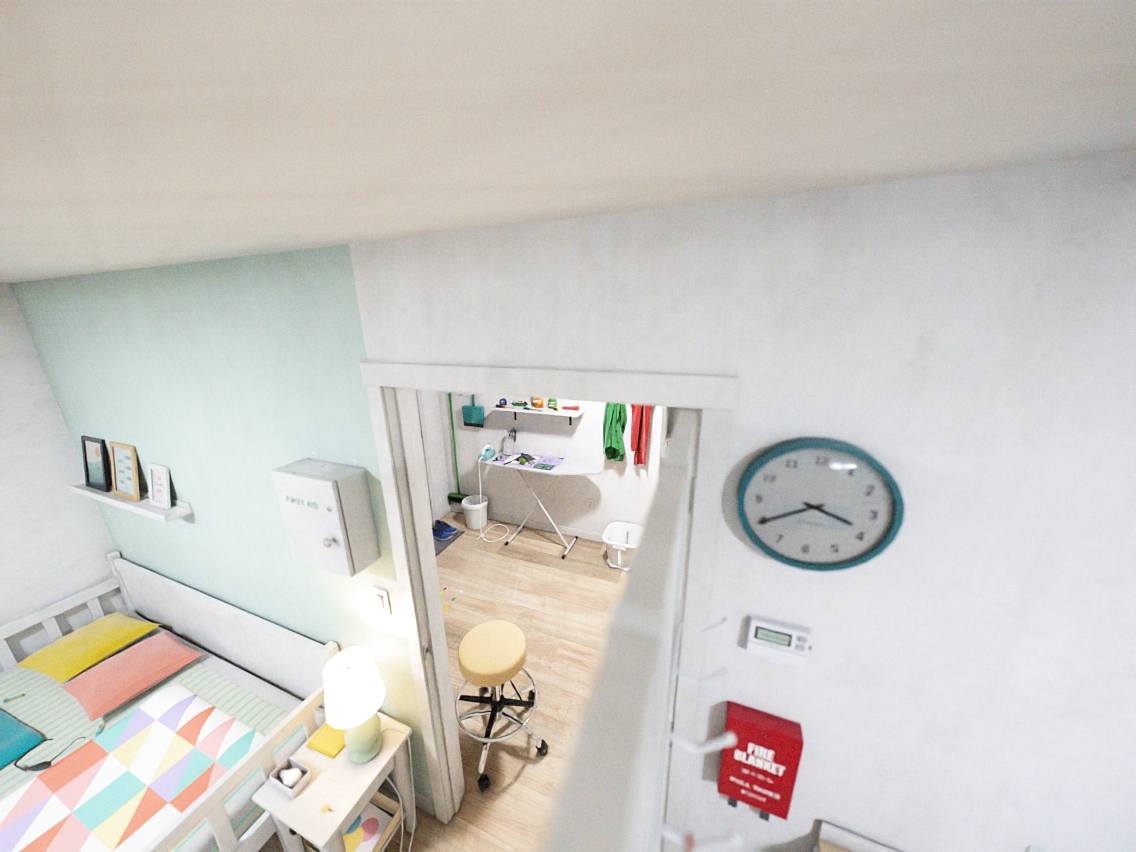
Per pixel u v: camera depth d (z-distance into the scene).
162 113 0.394
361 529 1.348
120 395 1.875
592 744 0.198
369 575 1.501
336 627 1.697
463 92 0.366
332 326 1.218
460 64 0.325
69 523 2.267
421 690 1.559
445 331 1.062
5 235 0.923
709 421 0.850
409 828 1.744
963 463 0.710
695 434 0.919
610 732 0.203
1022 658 0.757
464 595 3.234
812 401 0.774
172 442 1.806
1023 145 0.511
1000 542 0.721
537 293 0.932
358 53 0.310
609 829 0.165
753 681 0.994
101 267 1.490
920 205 0.639
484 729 2.184
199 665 2.046
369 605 1.556
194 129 0.428
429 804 1.793
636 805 0.183
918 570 0.784
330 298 1.189
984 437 0.688
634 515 3.729
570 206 0.762
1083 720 0.747
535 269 0.918
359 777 1.457
